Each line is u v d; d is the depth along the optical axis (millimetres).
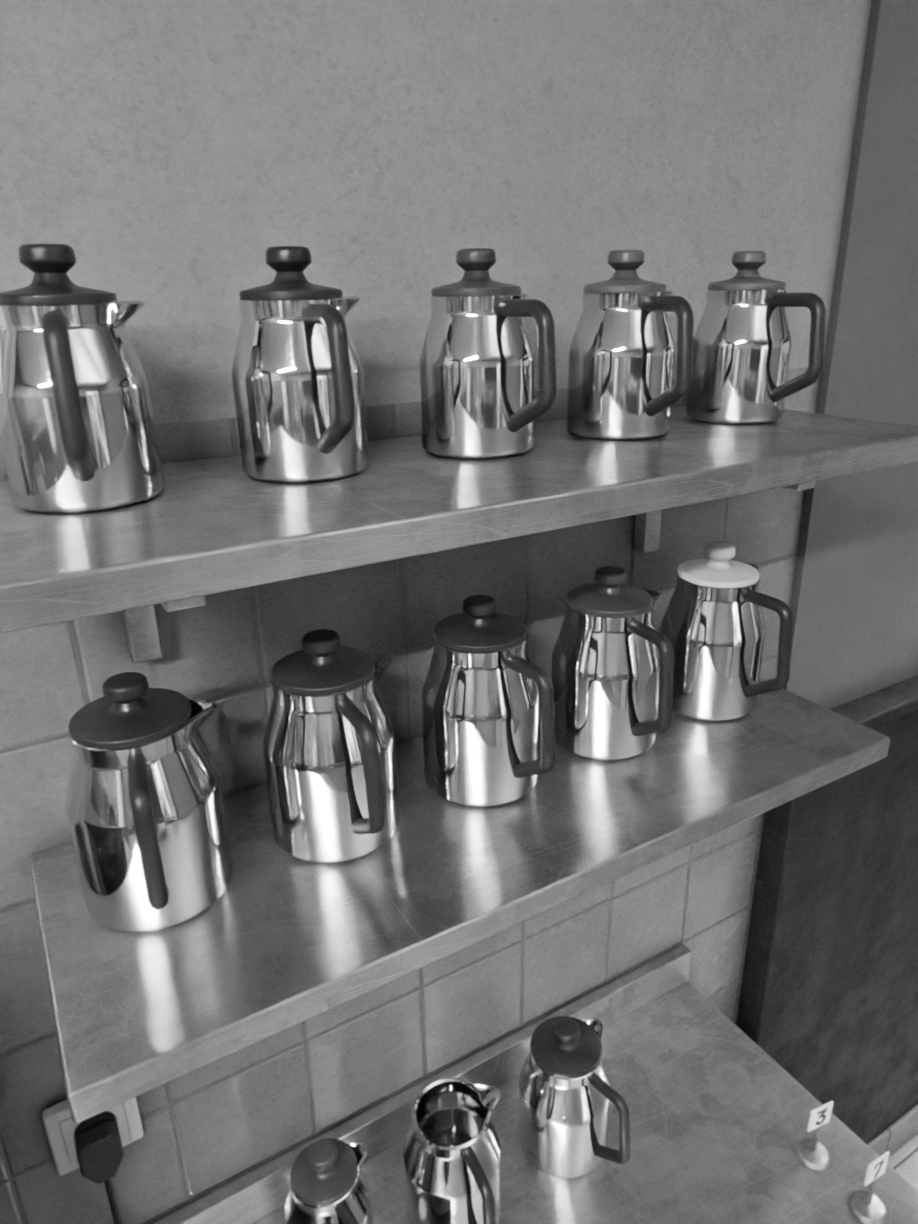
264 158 645
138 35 580
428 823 745
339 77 655
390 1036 1013
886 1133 1825
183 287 643
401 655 852
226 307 664
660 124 818
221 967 590
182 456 681
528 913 661
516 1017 1128
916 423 1165
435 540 510
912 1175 1838
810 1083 1560
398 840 723
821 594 1173
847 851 1361
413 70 682
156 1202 905
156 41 586
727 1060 1155
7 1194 806
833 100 923
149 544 453
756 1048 1172
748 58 848
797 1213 963
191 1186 923
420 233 727
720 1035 1193
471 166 732
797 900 1325
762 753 847
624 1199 981
